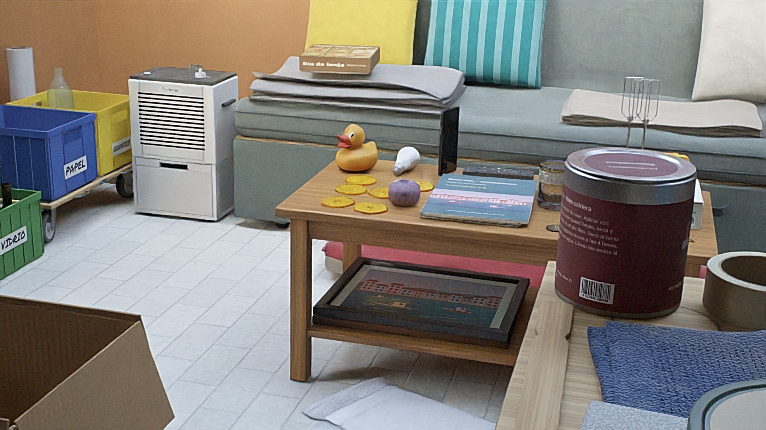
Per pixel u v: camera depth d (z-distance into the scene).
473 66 3.491
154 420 0.990
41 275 2.887
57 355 1.043
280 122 3.172
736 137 2.866
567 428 0.676
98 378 0.922
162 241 3.183
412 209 2.198
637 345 0.777
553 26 3.546
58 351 1.041
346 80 3.110
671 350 0.773
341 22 3.588
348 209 2.185
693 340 0.788
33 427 0.830
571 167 0.892
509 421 0.683
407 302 2.369
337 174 2.444
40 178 3.054
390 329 2.264
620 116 2.963
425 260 2.829
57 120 3.290
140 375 0.984
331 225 2.188
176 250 3.109
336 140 3.145
